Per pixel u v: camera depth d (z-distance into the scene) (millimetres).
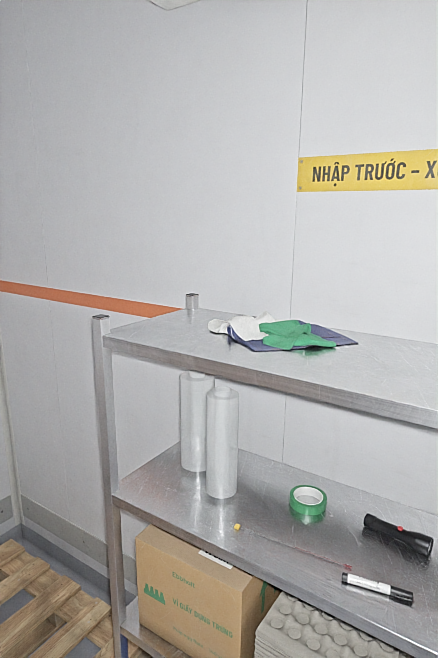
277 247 1295
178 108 1380
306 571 933
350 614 842
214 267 1433
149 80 1418
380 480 1273
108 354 1095
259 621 1182
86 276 1784
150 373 1700
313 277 1254
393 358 917
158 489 1204
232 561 986
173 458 1357
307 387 790
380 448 1252
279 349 963
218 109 1306
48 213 1831
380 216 1121
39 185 1824
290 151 1213
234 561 983
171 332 1099
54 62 1630
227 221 1369
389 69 1041
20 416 2298
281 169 1238
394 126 1061
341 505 1146
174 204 1467
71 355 1949
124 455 1893
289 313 1319
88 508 2131
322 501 1123
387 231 1119
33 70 1700
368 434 1263
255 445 1494
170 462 1335
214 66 1284
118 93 1497
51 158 1750
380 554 982
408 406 698
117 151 1554
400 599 868
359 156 1115
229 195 1346
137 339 1035
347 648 1014
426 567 947
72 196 1729
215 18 1251
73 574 2324
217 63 1277
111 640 1825
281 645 1029
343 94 1108
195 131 1364
